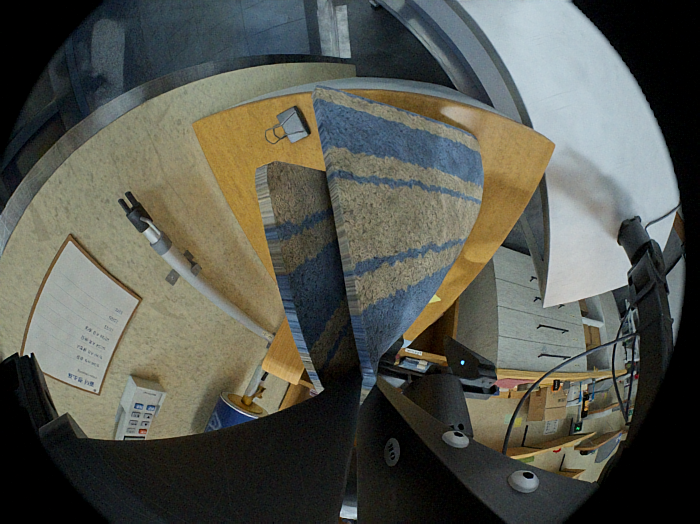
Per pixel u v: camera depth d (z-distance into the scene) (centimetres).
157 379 20.0
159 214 19.2
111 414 9.3
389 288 6.5
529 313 67.9
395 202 7.3
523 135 8.7
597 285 16.3
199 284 25.6
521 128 8.4
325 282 7.4
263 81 26.6
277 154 19.8
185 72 15.3
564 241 17.4
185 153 19.9
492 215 15.6
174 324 24.3
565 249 18.0
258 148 19.7
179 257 21.3
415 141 8.8
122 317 14.9
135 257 16.8
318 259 7.0
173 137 17.1
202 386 30.7
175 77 14.4
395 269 6.7
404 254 7.1
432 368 15.5
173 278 23.2
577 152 8.6
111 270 13.4
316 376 6.0
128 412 11.3
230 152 21.3
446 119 11.2
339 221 5.8
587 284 18.1
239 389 44.3
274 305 56.0
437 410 10.1
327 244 7.9
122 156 11.4
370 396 5.3
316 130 16.1
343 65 51.2
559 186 13.2
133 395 13.1
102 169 9.4
